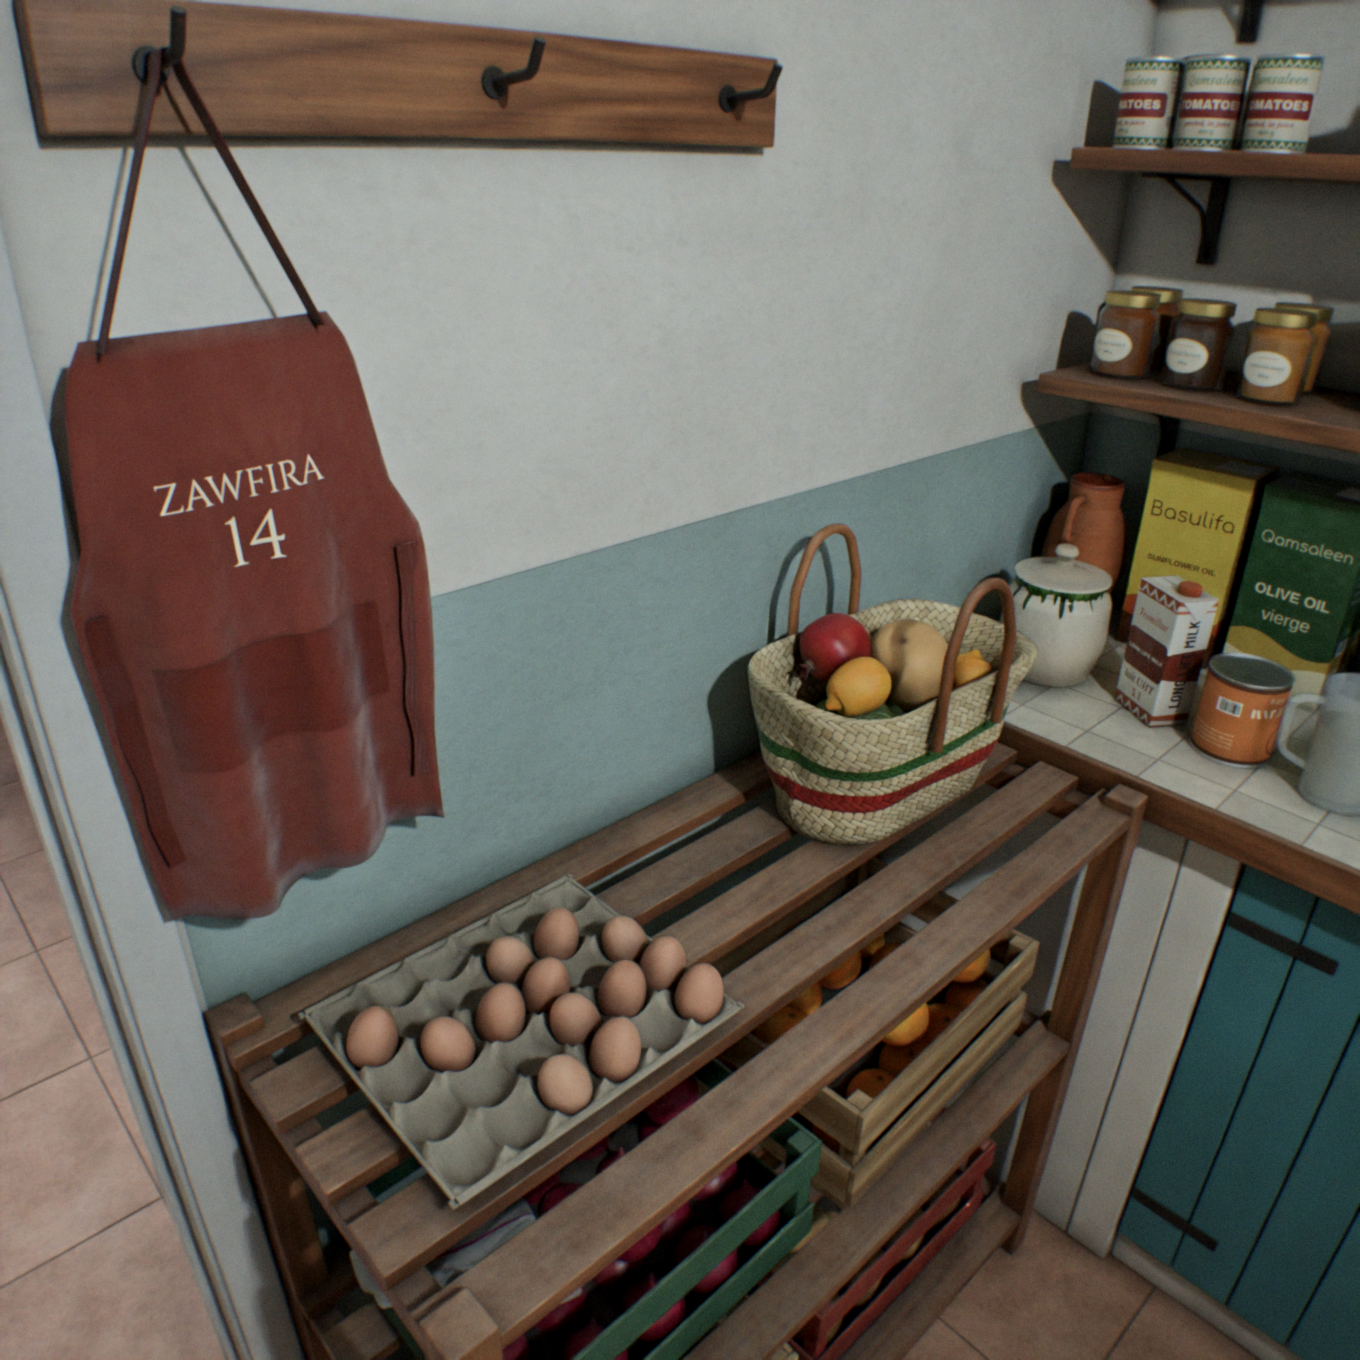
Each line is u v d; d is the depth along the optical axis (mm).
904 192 1189
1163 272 1550
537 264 889
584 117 845
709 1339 1030
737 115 954
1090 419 1709
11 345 629
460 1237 745
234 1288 1034
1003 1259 1605
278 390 718
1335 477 1457
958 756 1190
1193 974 1334
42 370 658
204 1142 943
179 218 683
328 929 977
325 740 815
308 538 763
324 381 742
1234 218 1453
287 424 731
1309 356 1294
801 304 1134
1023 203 1365
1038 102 1311
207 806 770
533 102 809
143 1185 1695
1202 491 1473
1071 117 1375
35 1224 1619
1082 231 1494
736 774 1305
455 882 1071
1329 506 1347
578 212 899
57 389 668
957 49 1168
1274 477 1484
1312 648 1416
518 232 865
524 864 1133
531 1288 697
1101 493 1583
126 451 664
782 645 1218
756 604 1258
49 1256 1570
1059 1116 1496
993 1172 1728
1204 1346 1471
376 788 884
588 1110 809
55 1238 1599
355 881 980
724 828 1198
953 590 1582
